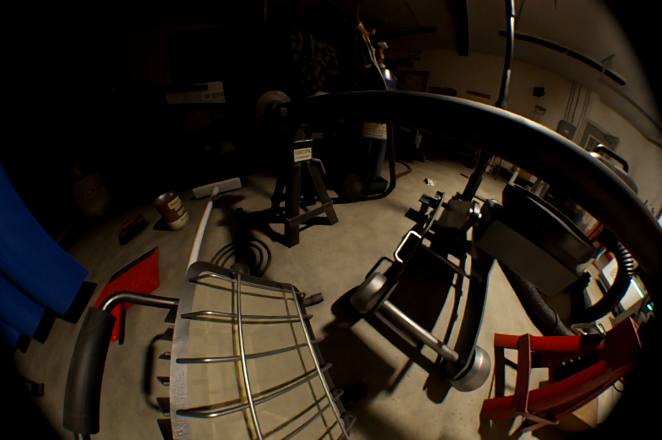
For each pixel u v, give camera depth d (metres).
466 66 1.453
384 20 0.483
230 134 2.620
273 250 0.375
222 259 0.330
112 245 0.249
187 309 0.061
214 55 0.392
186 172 0.952
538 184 0.967
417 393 0.104
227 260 0.330
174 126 0.556
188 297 0.067
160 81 1.090
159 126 0.594
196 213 0.486
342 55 0.739
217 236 0.396
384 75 0.348
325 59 0.691
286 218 0.360
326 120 0.210
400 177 0.882
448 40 1.218
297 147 0.310
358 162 0.575
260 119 0.330
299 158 0.329
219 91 0.514
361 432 0.067
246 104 0.574
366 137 0.498
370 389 0.126
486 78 1.279
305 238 0.419
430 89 2.132
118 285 0.157
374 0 0.867
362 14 1.251
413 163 1.265
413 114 0.111
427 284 0.286
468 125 0.077
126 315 0.119
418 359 0.155
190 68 0.362
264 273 0.314
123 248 0.261
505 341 0.101
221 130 2.463
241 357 0.054
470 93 1.715
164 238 0.351
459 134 0.089
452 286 0.269
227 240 0.388
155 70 0.908
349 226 0.469
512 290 0.203
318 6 1.122
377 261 0.355
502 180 1.537
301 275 0.318
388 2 0.845
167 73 1.099
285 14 1.220
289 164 0.330
